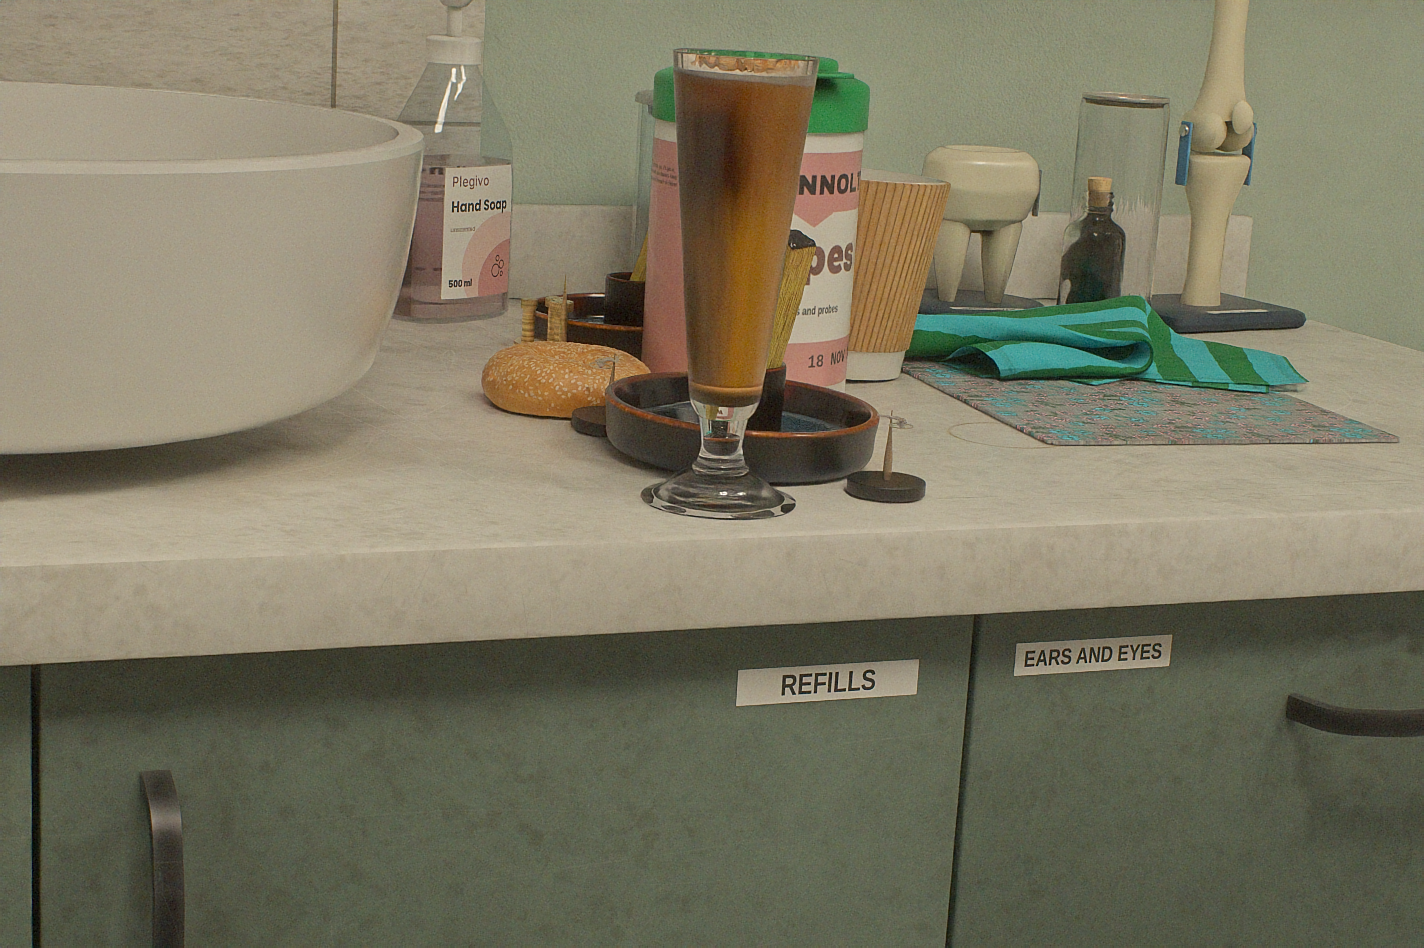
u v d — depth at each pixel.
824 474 1.079
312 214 0.987
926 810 1.070
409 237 1.097
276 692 0.948
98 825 0.934
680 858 1.031
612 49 1.552
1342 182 1.777
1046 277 1.687
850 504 1.049
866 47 1.615
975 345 1.361
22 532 0.923
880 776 1.058
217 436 1.106
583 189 1.567
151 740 0.934
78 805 0.930
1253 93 1.732
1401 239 1.808
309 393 1.033
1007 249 1.549
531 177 1.552
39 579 0.884
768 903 1.052
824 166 1.208
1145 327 1.416
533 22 1.529
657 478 1.076
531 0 1.525
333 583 0.925
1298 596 1.093
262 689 0.946
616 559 0.966
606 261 1.567
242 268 0.965
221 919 0.962
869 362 1.328
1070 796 1.097
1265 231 1.763
